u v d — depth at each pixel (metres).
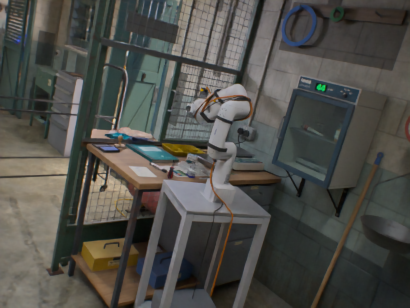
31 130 5.471
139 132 2.809
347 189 2.348
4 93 6.330
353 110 2.000
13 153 4.422
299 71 2.636
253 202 1.949
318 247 2.488
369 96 2.058
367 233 1.898
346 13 2.374
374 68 2.254
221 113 1.690
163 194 1.939
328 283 2.429
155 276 2.324
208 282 2.225
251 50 2.963
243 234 2.609
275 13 2.803
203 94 1.995
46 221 3.124
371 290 2.228
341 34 2.415
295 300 2.604
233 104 1.681
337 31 2.435
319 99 2.140
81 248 2.620
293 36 2.681
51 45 5.849
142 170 2.092
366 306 2.246
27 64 5.718
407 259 2.089
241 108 1.711
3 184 3.586
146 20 2.385
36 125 5.783
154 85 5.098
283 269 2.683
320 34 2.524
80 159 2.438
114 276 2.363
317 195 2.505
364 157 2.259
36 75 5.512
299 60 2.638
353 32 2.356
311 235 2.529
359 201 2.228
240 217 1.766
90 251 2.392
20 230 2.902
